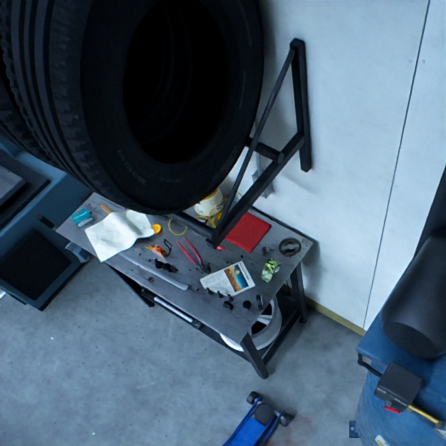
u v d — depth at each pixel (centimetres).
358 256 183.8
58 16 68.0
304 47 109.7
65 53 70.3
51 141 83.2
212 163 117.0
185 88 124.1
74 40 69.6
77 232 193.3
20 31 71.4
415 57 95.3
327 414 247.4
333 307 250.2
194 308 178.5
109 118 82.0
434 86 98.5
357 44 100.6
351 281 208.0
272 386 253.9
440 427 98.2
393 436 131.1
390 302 90.9
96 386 255.1
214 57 119.9
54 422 247.4
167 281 183.4
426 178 123.8
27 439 244.0
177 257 187.8
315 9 99.2
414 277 90.4
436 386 99.6
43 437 244.3
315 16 100.7
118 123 84.8
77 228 194.1
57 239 256.0
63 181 240.2
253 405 242.1
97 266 285.9
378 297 206.0
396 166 127.9
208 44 116.1
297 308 248.4
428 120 107.1
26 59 72.8
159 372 257.9
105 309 274.0
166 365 259.5
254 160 166.9
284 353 261.6
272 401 250.6
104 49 74.2
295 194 170.7
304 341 264.4
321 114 126.1
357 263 189.5
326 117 125.9
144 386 254.8
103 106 79.5
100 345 264.8
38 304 267.8
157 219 195.5
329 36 103.0
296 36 108.3
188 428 245.3
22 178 226.0
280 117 137.3
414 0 85.5
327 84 115.5
